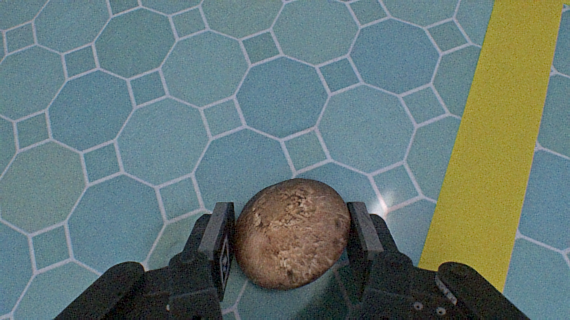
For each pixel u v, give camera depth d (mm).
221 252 128
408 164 175
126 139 186
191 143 184
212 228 133
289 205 138
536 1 203
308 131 183
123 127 189
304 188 142
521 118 180
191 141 184
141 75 199
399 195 170
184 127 187
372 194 171
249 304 158
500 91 185
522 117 180
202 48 203
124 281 105
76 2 218
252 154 181
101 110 193
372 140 180
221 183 176
